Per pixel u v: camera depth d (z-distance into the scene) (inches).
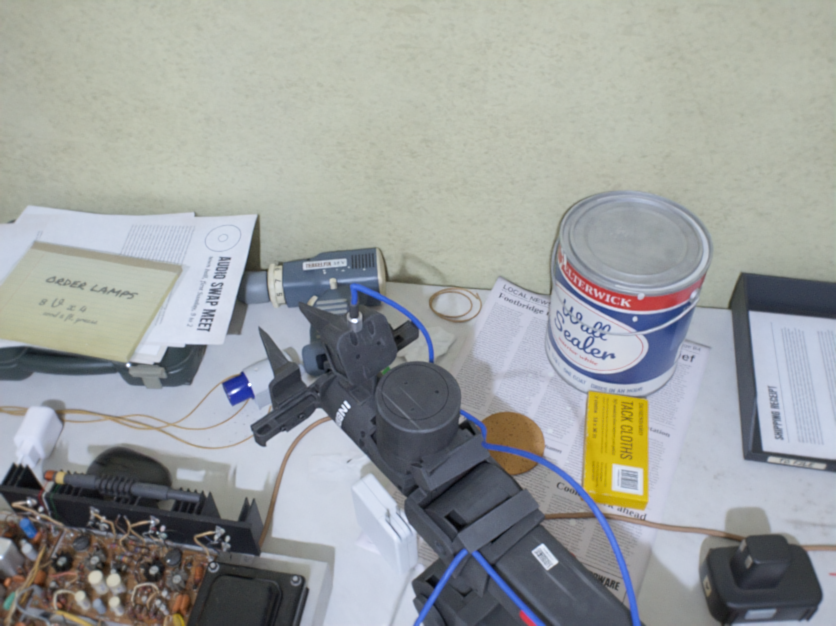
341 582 34.43
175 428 39.71
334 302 42.07
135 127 41.59
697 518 36.01
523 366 41.74
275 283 43.24
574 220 37.74
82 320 39.00
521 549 23.61
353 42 36.54
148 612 31.02
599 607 22.62
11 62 39.71
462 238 44.14
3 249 42.94
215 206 44.80
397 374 24.35
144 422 39.97
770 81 35.30
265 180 43.00
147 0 36.37
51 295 40.15
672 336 37.49
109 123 41.62
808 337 42.15
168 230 43.60
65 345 37.98
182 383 40.92
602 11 34.02
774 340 42.09
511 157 39.91
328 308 41.82
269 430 27.11
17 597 30.73
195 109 40.30
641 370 38.58
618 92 36.62
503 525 23.60
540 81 36.73
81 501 32.20
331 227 44.81
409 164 41.02
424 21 35.38
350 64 37.37
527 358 42.07
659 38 34.55
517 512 23.89
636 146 38.54
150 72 39.08
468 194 41.91
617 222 37.82
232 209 44.80
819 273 42.67
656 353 37.90
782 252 41.98
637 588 33.98
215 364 42.26
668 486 37.06
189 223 43.90
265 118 40.14
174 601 31.55
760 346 41.85
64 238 43.38
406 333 29.39
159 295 39.96
